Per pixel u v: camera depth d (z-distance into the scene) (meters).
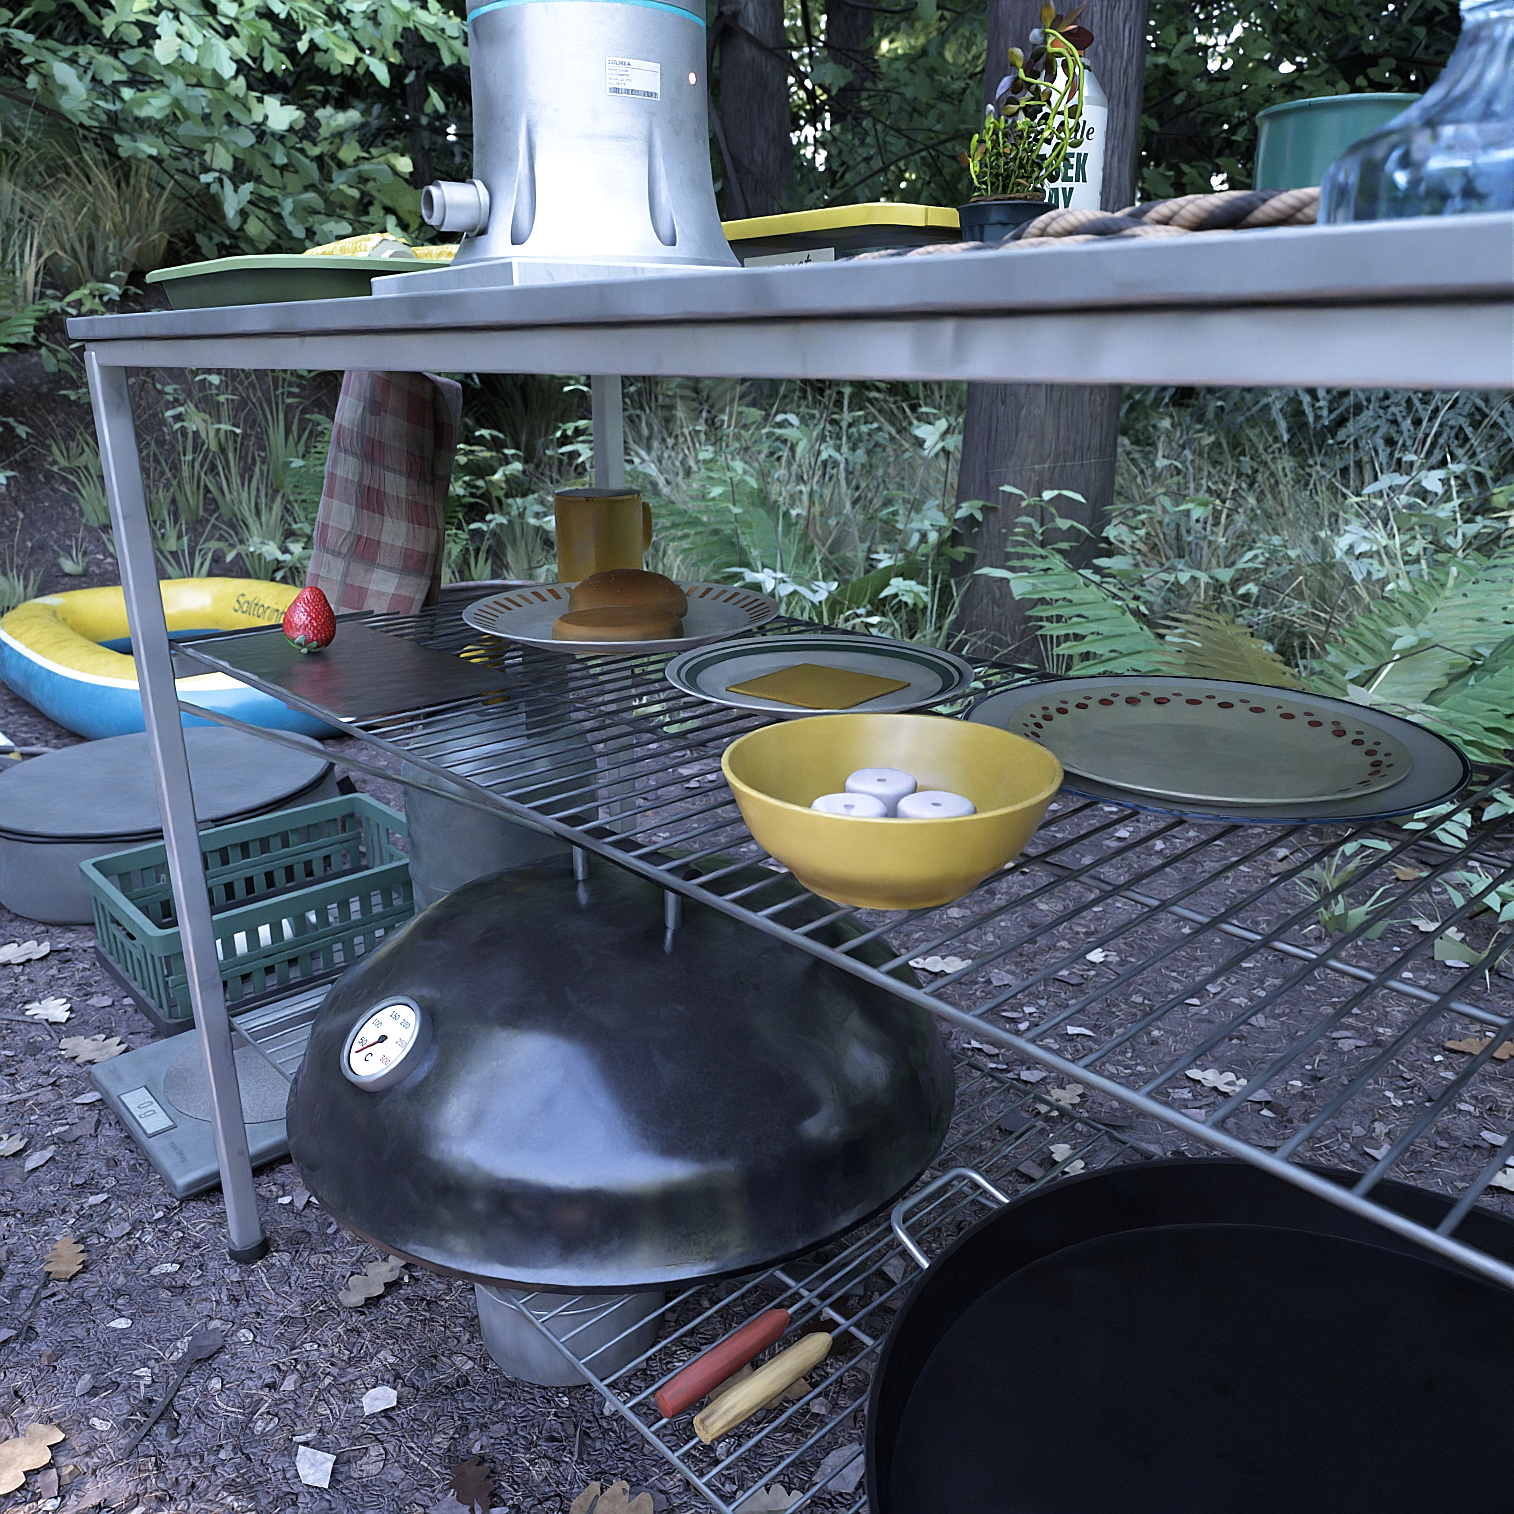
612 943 0.865
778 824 0.466
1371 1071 0.376
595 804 0.602
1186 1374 0.674
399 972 0.874
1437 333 0.243
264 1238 1.107
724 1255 0.744
